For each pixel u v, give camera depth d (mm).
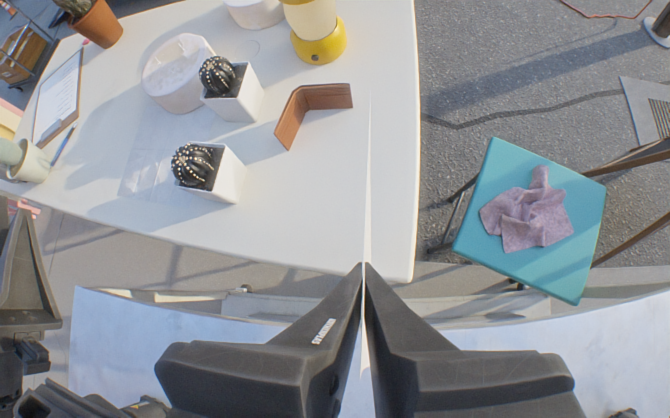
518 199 539
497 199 573
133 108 613
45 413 52
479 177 624
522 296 679
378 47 489
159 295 632
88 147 618
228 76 423
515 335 257
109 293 448
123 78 670
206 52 506
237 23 597
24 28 2068
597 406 183
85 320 415
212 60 419
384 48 485
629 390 172
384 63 474
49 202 600
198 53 509
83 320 416
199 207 473
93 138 623
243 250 426
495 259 550
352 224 397
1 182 721
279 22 578
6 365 137
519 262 530
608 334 212
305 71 512
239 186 454
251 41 579
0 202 183
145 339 376
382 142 426
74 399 55
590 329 225
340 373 73
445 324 643
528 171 588
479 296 734
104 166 577
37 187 637
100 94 679
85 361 386
